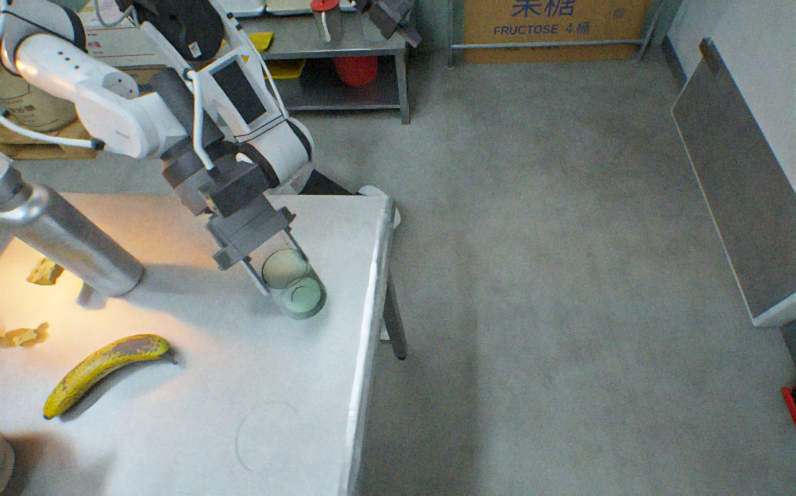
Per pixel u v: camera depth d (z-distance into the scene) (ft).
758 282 4.238
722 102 4.899
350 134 6.567
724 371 4.139
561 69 6.951
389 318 3.556
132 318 2.099
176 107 1.580
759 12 4.341
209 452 1.715
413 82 7.134
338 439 1.696
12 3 1.686
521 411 4.122
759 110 4.303
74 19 1.939
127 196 2.580
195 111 1.443
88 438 1.792
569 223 5.271
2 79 5.802
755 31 4.393
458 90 6.903
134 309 2.127
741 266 4.495
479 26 6.766
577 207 5.393
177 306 2.112
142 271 2.253
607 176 5.623
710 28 5.669
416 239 5.362
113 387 1.908
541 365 4.347
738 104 4.619
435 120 6.555
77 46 1.966
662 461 3.774
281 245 2.258
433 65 7.344
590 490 3.706
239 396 1.831
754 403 3.958
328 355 1.895
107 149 1.681
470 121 6.466
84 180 6.595
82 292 2.216
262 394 1.826
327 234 2.269
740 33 4.627
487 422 4.097
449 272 5.054
